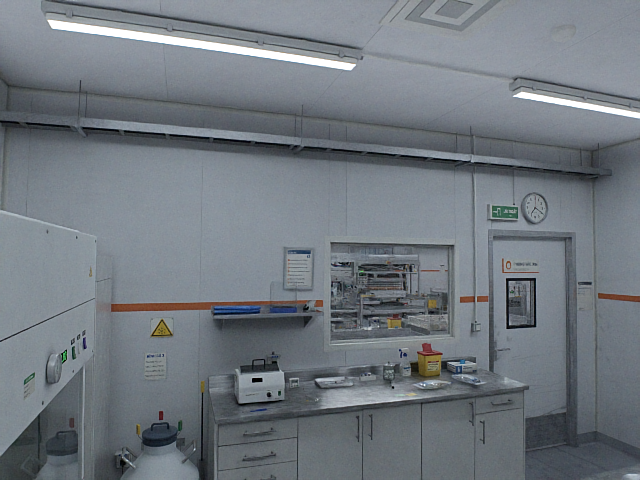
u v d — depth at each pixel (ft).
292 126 11.205
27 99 9.353
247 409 8.692
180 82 9.149
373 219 11.795
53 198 9.436
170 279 10.123
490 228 12.974
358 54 7.526
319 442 8.872
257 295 10.735
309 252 11.145
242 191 10.734
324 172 11.420
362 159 11.774
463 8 6.177
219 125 10.630
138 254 9.931
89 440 7.459
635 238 12.903
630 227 13.062
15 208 9.198
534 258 13.714
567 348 13.945
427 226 12.304
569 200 14.001
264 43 7.050
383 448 9.305
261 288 10.773
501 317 13.220
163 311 10.043
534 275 13.685
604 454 13.042
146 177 10.057
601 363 13.872
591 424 13.905
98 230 9.692
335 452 8.968
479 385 10.452
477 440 10.048
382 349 11.708
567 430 13.819
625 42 7.184
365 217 11.724
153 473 7.697
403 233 12.058
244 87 9.419
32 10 6.386
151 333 9.937
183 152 10.339
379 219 11.850
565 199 13.949
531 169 13.287
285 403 9.087
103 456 8.677
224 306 10.174
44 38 7.234
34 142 9.364
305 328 11.074
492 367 12.767
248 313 9.975
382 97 9.945
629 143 13.124
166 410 9.962
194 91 9.649
